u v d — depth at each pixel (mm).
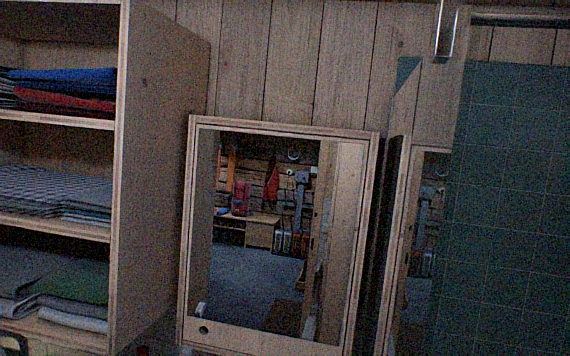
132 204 789
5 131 1161
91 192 869
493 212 958
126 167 753
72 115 785
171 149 923
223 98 1086
